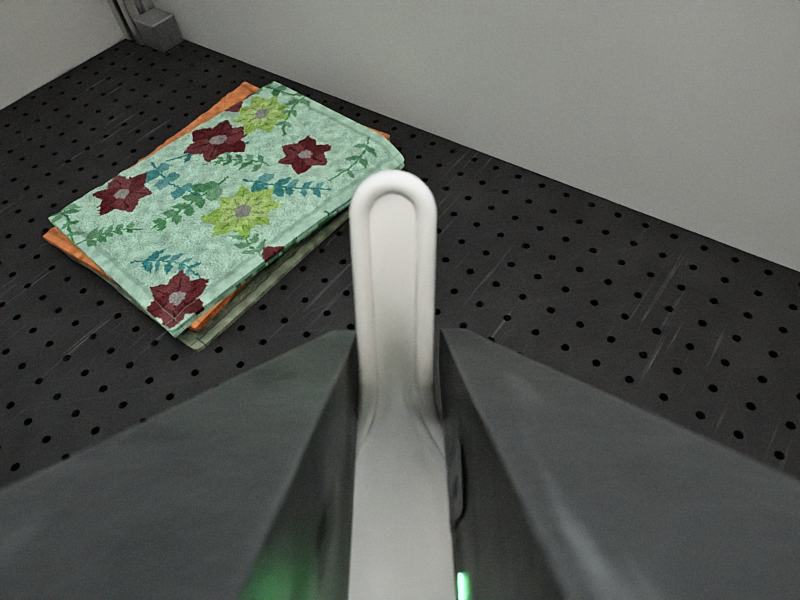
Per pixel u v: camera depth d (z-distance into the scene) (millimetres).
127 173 558
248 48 701
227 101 631
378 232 87
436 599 154
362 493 147
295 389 71
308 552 52
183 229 505
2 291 520
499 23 472
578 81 464
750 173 431
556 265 487
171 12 748
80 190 598
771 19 357
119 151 634
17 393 453
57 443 423
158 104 684
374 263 89
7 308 507
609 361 427
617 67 437
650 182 488
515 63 488
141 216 519
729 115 412
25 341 483
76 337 482
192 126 609
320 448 60
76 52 745
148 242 498
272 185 531
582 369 425
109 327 485
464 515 76
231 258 479
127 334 479
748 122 407
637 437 53
